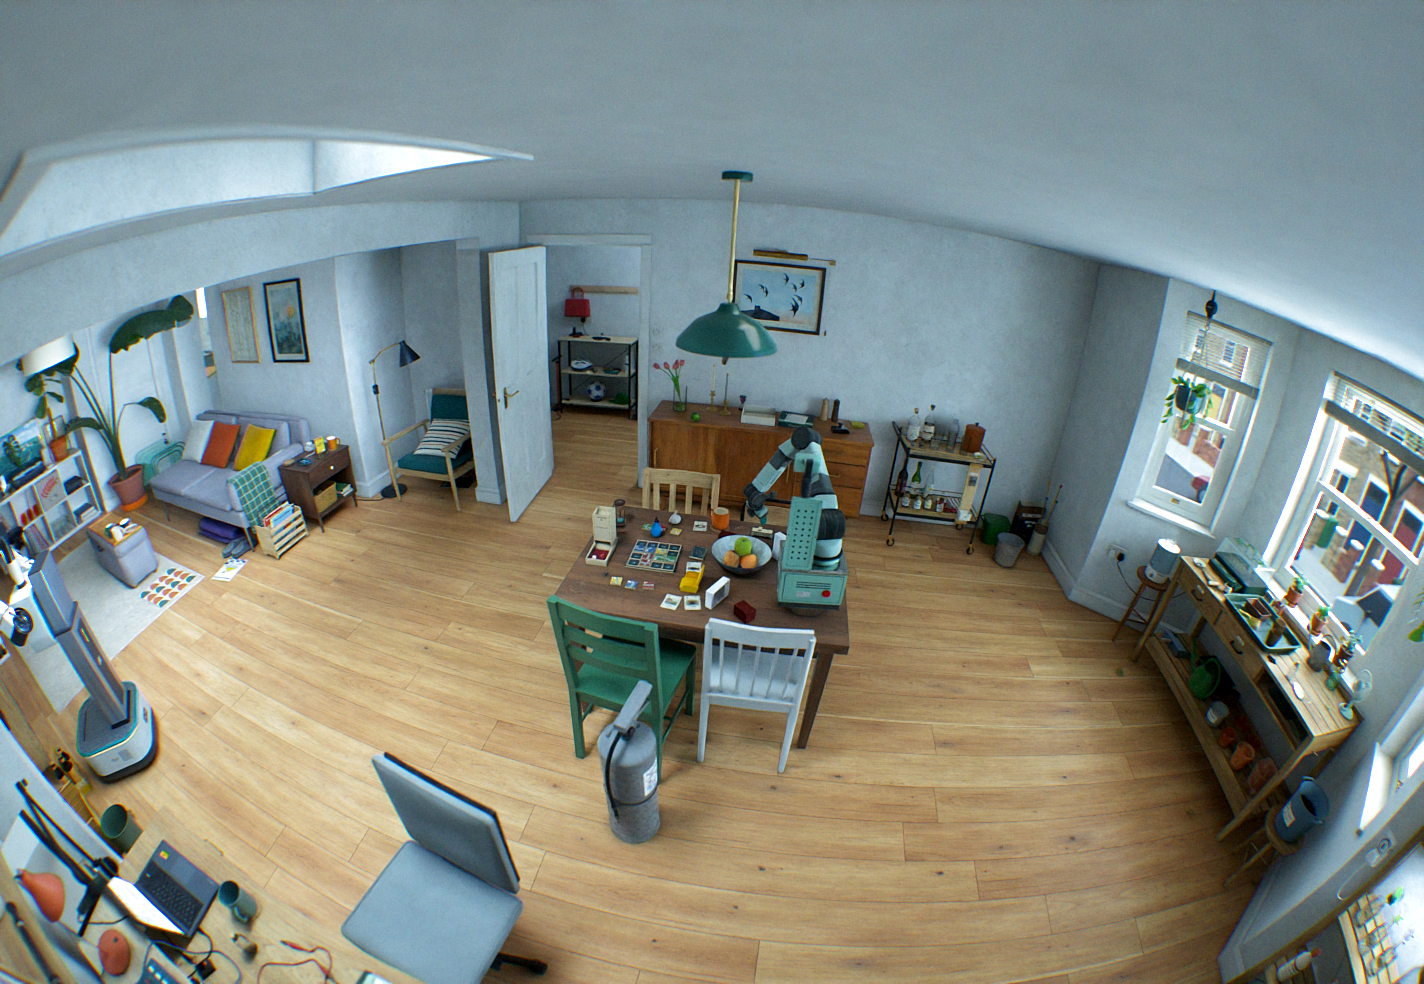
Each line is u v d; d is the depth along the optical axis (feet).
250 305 11.557
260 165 3.471
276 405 13.014
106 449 10.878
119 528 8.004
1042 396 12.440
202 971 1.721
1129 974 3.712
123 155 1.913
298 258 6.100
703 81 1.933
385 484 14.358
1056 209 4.093
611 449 17.602
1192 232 2.789
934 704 8.646
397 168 4.147
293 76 1.137
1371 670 3.796
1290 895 2.856
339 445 12.518
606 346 20.147
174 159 2.461
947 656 9.744
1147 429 9.173
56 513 9.268
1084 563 10.951
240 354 12.420
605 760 5.417
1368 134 0.404
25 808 1.509
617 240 12.401
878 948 4.880
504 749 7.357
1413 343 1.793
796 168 4.779
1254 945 2.810
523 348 12.607
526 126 2.834
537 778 6.981
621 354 20.206
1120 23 0.685
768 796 7.034
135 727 4.798
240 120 1.371
